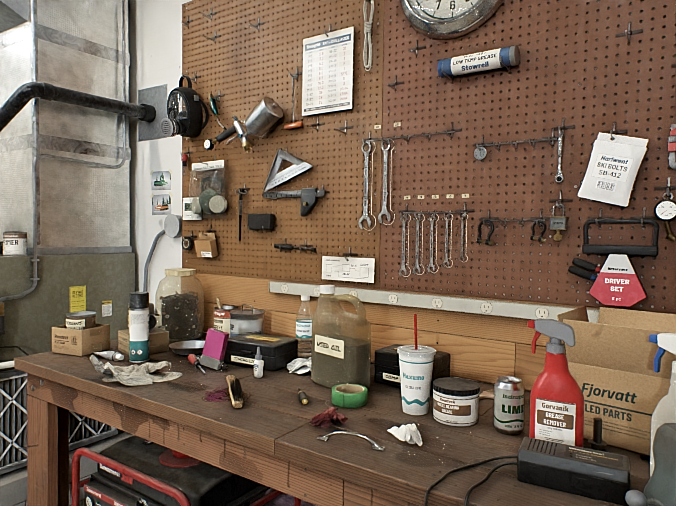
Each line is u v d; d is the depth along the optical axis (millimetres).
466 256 1627
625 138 1349
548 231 1487
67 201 2325
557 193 1471
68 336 1884
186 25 2329
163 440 1406
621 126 1377
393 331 1783
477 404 1257
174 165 2460
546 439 1084
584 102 1426
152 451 1788
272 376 1640
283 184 2047
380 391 1501
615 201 1360
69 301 2327
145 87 2570
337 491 1080
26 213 2258
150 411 1400
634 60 1357
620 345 1103
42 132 2229
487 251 1593
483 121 1586
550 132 1477
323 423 1235
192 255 2366
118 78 2509
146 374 1559
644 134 1348
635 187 1362
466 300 1602
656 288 1341
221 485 1596
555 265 1478
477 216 1604
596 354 1144
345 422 1250
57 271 2279
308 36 1958
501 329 1571
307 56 1941
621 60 1374
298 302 2020
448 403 1241
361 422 1255
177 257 2465
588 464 925
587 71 1420
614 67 1383
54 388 1728
